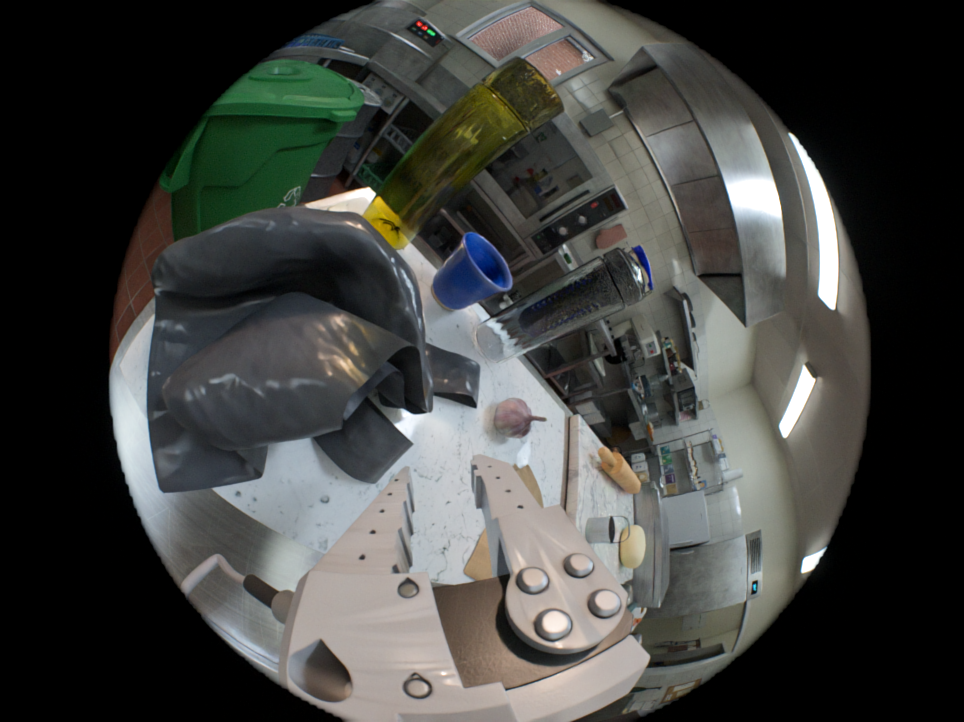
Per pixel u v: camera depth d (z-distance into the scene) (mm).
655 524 611
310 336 95
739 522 1393
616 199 995
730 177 516
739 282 1209
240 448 69
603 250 1813
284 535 89
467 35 597
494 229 1914
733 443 2048
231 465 78
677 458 2590
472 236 250
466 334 311
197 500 51
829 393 513
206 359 57
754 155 335
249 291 104
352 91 330
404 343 120
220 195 240
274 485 98
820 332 580
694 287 1741
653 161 1119
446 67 847
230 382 61
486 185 1112
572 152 1150
